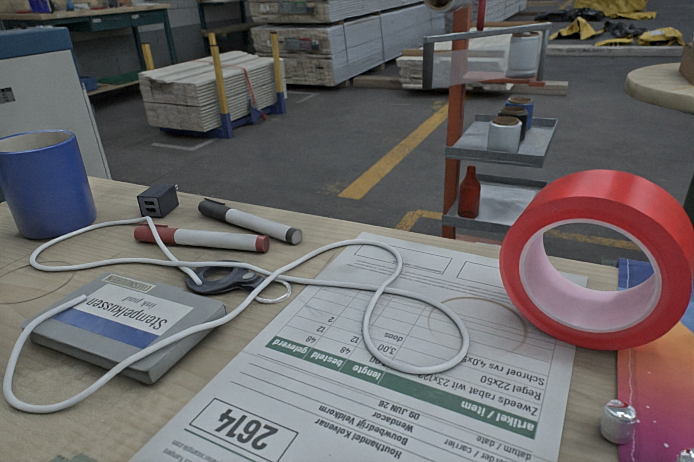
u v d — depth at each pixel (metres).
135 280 0.415
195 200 0.603
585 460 0.269
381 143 3.703
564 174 3.008
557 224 0.318
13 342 0.378
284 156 3.532
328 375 0.331
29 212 0.508
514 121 1.691
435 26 8.094
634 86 1.513
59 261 0.484
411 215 2.596
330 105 4.837
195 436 0.292
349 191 2.918
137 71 5.650
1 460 0.286
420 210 2.647
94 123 2.414
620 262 0.433
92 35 5.276
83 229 0.536
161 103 3.892
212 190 3.019
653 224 0.288
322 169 3.266
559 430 0.285
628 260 0.435
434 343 0.354
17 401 0.318
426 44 1.413
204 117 3.786
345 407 0.306
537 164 1.614
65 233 0.528
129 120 4.615
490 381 0.320
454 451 0.276
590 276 0.423
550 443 0.278
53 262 0.483
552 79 5.432
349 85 5.618
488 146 1.706
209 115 3.834
